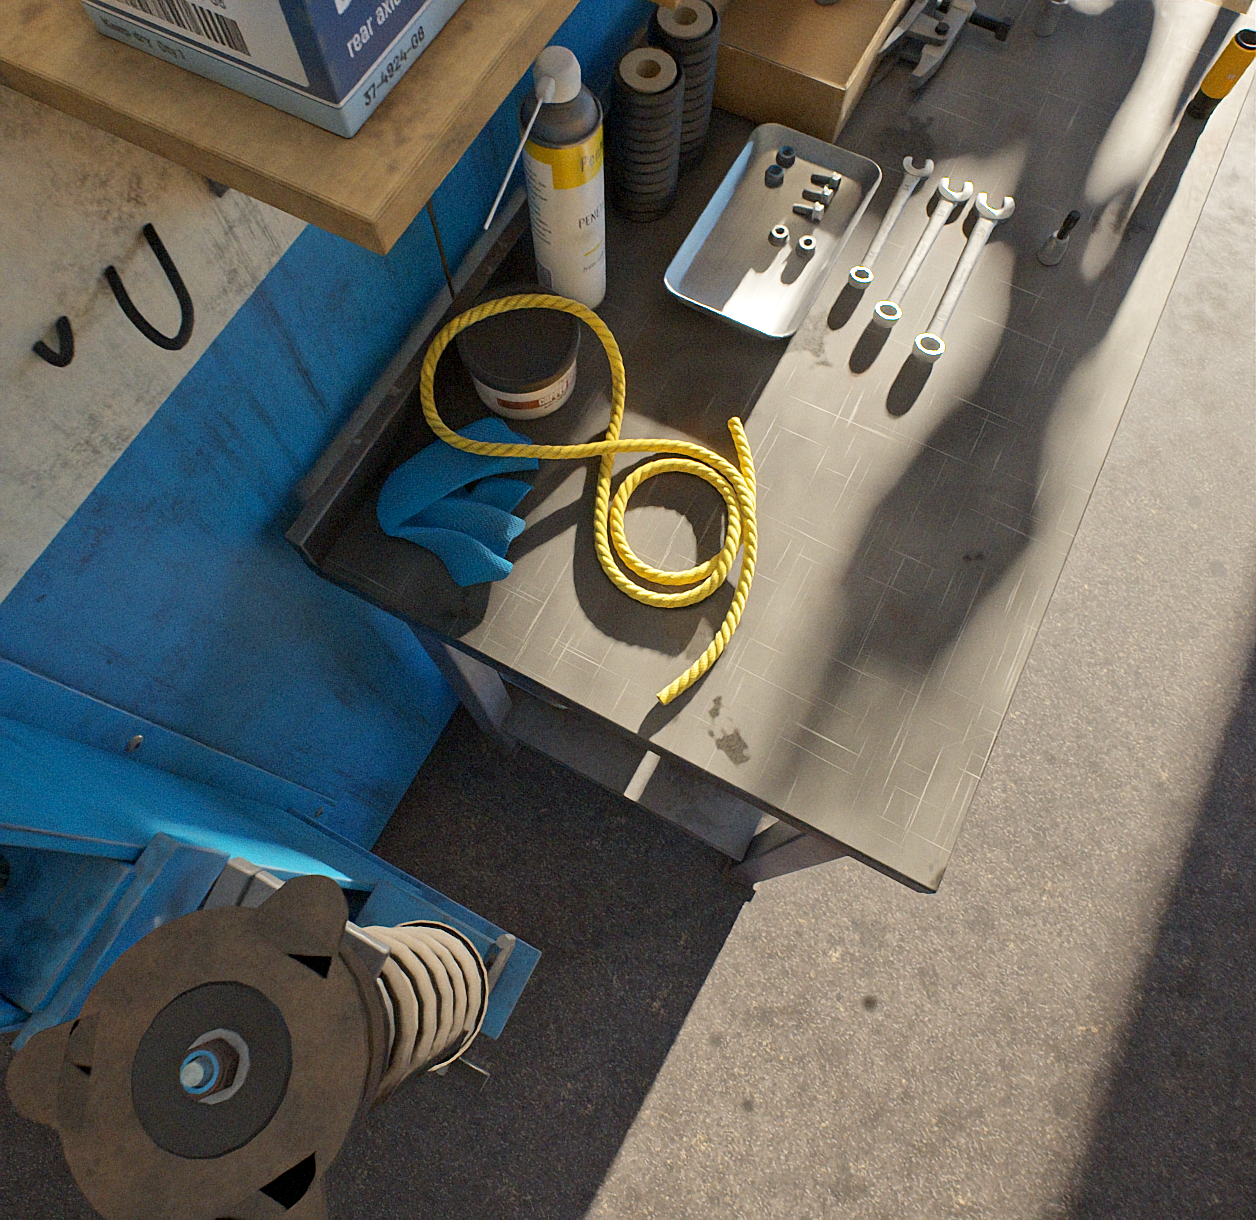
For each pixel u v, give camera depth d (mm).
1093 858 1567
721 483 805
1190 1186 1399
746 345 870
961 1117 1433
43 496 537
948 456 827
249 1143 334
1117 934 1525
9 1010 386
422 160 307
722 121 968
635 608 778
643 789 1415
